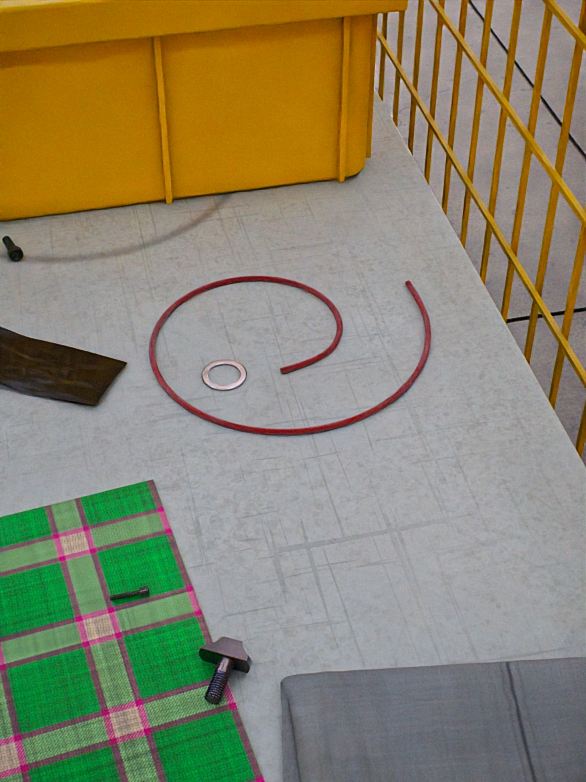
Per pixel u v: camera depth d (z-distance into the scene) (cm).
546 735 58.8
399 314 83.1
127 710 60.5
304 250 88.4
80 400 76.3
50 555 67.6
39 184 89.2
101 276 86.1
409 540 68.7
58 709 60.5
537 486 71.7
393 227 90.5
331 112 90.7
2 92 83.9
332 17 84.0
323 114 90.6
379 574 66.9
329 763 56.8
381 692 59.9
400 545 68.4
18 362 78.8
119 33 81.3
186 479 72.0
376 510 70.3
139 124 87.8
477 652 63.2
